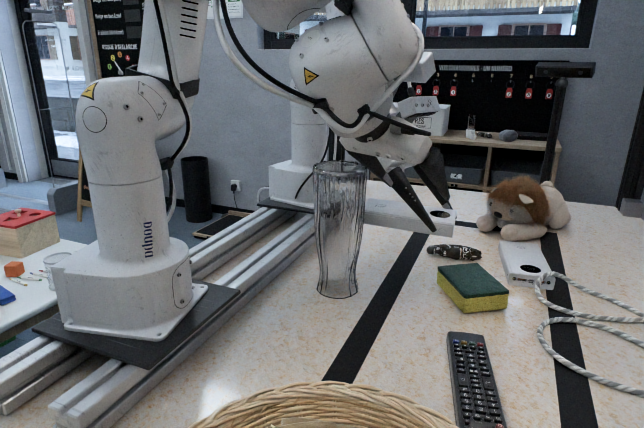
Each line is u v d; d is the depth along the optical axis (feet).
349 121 1.472
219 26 1.233
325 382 1.418
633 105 7.503
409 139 1.609
